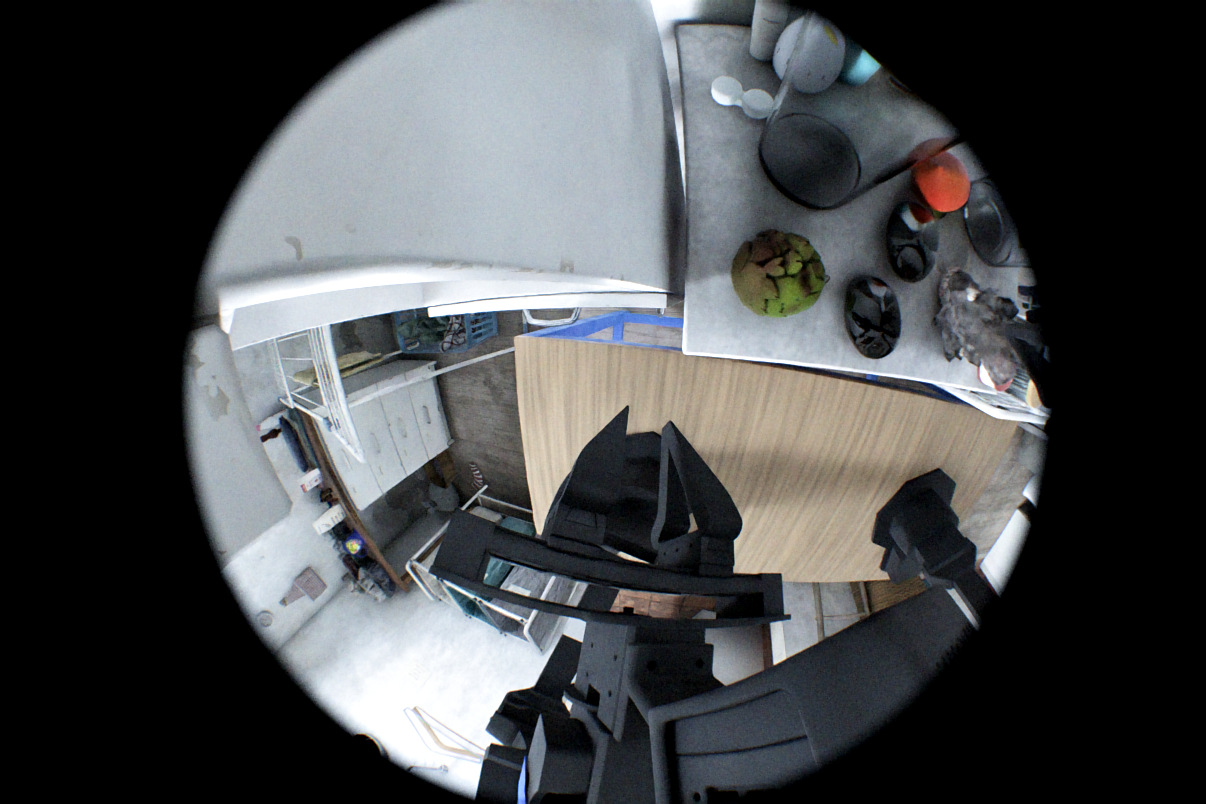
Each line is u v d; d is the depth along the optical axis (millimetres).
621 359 395
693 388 382
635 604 1856
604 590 304
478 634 1033
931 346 170
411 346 1515
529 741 108
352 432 327
